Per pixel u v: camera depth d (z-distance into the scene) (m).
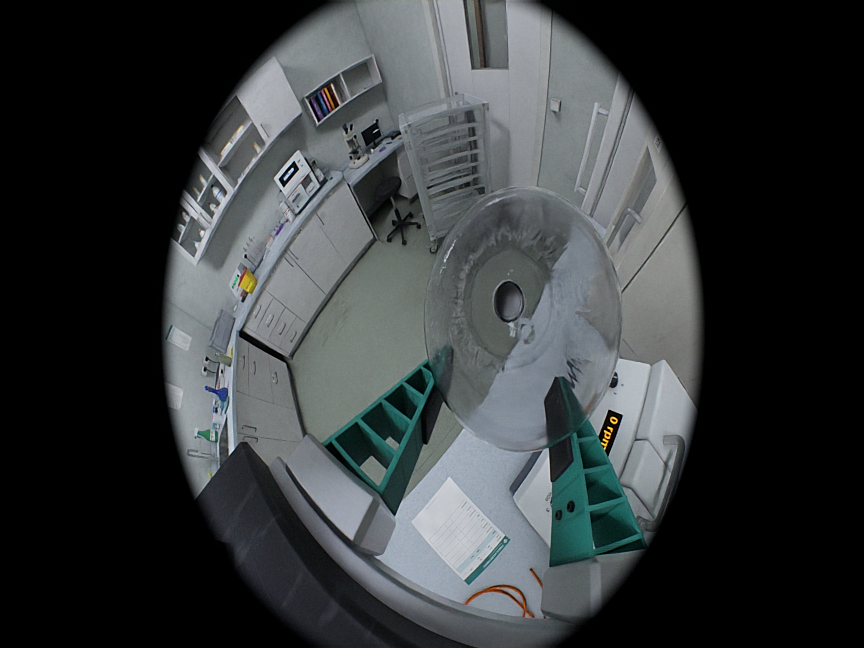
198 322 0.894
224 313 1.048
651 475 0.079
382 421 0.055
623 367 0.191
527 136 0.954
